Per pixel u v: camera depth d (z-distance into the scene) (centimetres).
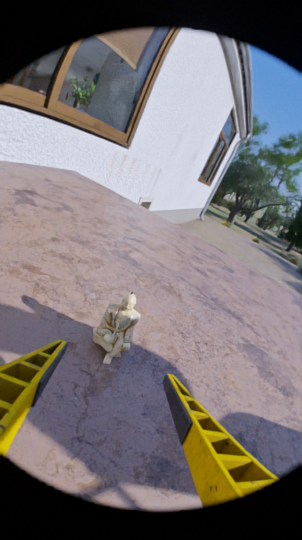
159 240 56.0
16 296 21.2
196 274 46.6
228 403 20.7
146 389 18.7
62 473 10.8
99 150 134.5
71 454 12.1
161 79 142.8
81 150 121.5
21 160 92.7
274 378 26.9
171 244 57.4
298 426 21.0
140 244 48.0
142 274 36.5
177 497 11.8
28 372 7.1
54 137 101.0
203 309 35.0
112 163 153.5
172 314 30.2
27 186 50.2
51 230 36.3
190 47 143.7
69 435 13.0
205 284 44.0
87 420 14.4
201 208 555.5
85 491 10.3
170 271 42.3
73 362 18.0
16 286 22.3
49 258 29.3
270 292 57.8
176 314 30.6
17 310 19.8
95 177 146.1
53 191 54.8
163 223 73.7
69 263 30.3
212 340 28.8
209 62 181.3
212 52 173.4
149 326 26.1
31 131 88.5
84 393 16.1
